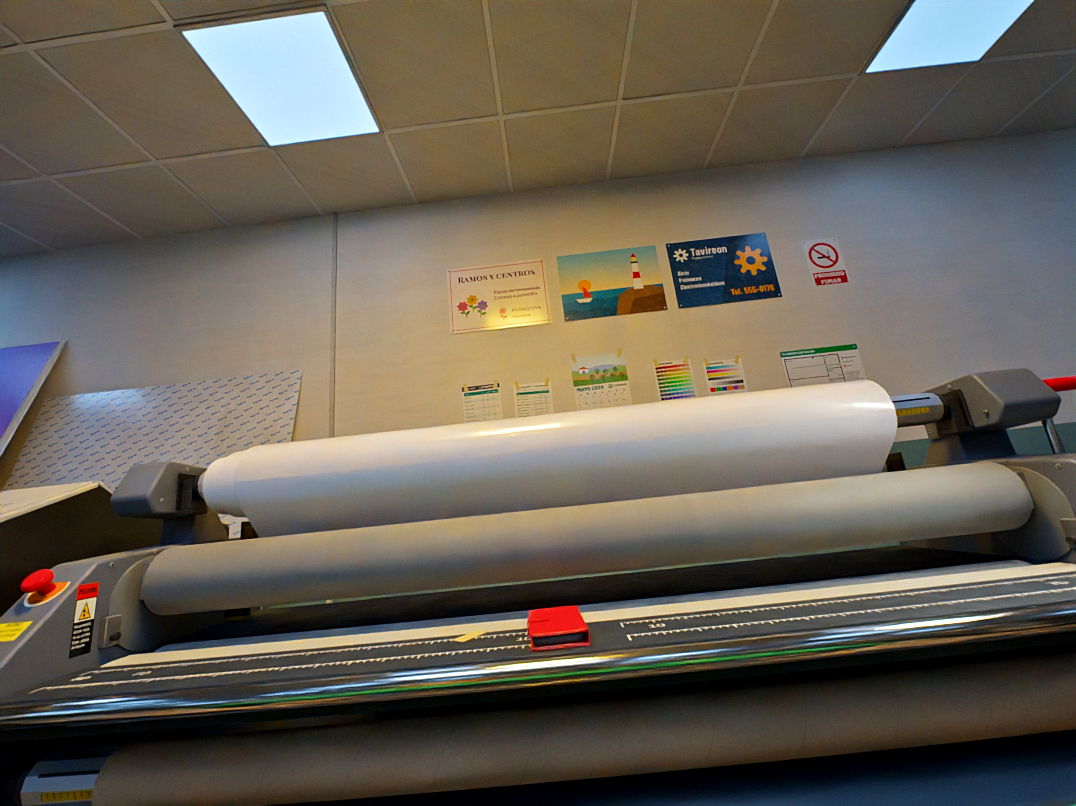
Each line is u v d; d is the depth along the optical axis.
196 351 2.595
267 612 1.142
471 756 0.579
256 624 0.994
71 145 2.121
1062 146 2.648
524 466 0.906
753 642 0.549
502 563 0.808
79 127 2.036
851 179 2.661
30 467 2.363
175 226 2.741
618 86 2.127
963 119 2.534
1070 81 2.338
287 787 0.580
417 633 0.757
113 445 2.388
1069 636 0.557
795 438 0.894
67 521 0.941
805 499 0.813
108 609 0.795
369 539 0.841
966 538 0.967
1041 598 0.586
